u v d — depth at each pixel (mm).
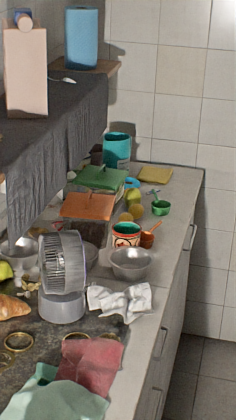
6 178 1364
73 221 2098
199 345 2999
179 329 2784
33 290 1764
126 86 2608
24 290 1763
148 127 2662
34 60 1623
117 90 2624
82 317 1657
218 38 2439
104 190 2363
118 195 2202
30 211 1545
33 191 1548
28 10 1640
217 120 2580
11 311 1625
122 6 2471
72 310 1609
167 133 2654
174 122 2626
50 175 1673
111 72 2246
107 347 1497
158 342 1887
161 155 2703
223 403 2650
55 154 1689
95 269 1881
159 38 2491
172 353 2548
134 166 2647
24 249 1943
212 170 2678
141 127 2670
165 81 2560
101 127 2179
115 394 1400
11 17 1916
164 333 2051
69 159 1855
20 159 1437
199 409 2613
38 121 1681
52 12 2283
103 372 1436
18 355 1508
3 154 1450
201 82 2528
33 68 1630
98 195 2054
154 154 2709
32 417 1323
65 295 1619
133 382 1438
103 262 1920
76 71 2212
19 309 1643
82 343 1535
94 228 2039
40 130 1609
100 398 1360
